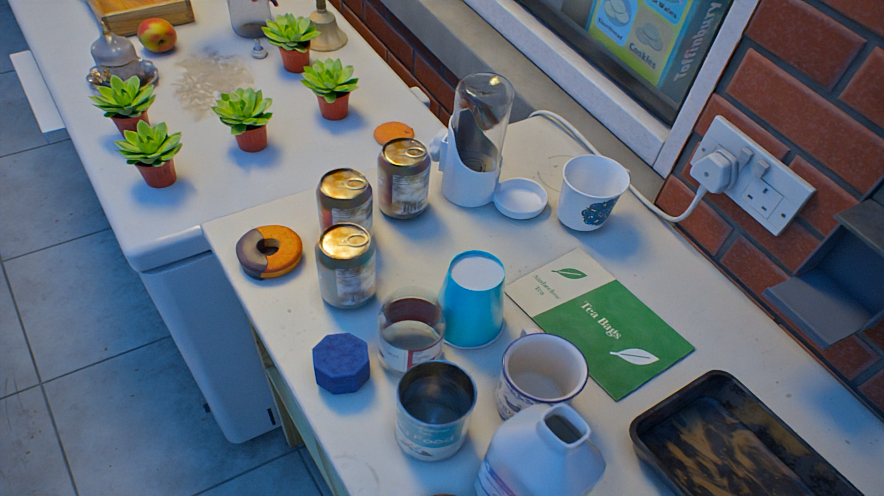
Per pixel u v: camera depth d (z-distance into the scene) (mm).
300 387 774
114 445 1606
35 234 1976
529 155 1038
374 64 1232
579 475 560
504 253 915
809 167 744
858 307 750
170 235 959
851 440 778
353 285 790
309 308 840
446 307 781
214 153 1065
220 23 1279
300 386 775
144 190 1007
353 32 1289
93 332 1789
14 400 1659
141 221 971
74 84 1144
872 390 795
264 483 1575
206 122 1108
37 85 1164
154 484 1557
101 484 1549
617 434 764
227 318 1165
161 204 993
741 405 769
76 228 1999
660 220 972
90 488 1542
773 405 800
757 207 816
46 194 2072
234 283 857
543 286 880
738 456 755
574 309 861
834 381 825
